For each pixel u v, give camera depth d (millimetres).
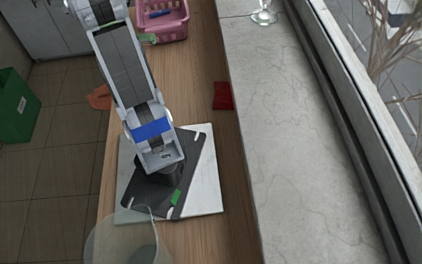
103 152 1621
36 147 1667
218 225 554
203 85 773
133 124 464
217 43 872
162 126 473
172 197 572
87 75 2003
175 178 561
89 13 349
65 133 1716
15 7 1699
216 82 765
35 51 1989
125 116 471
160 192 580
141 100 471
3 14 1724
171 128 503
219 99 729
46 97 1905
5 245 1331
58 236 1350
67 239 1340
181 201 566
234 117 704
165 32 850
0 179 1552
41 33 1877
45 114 1816
